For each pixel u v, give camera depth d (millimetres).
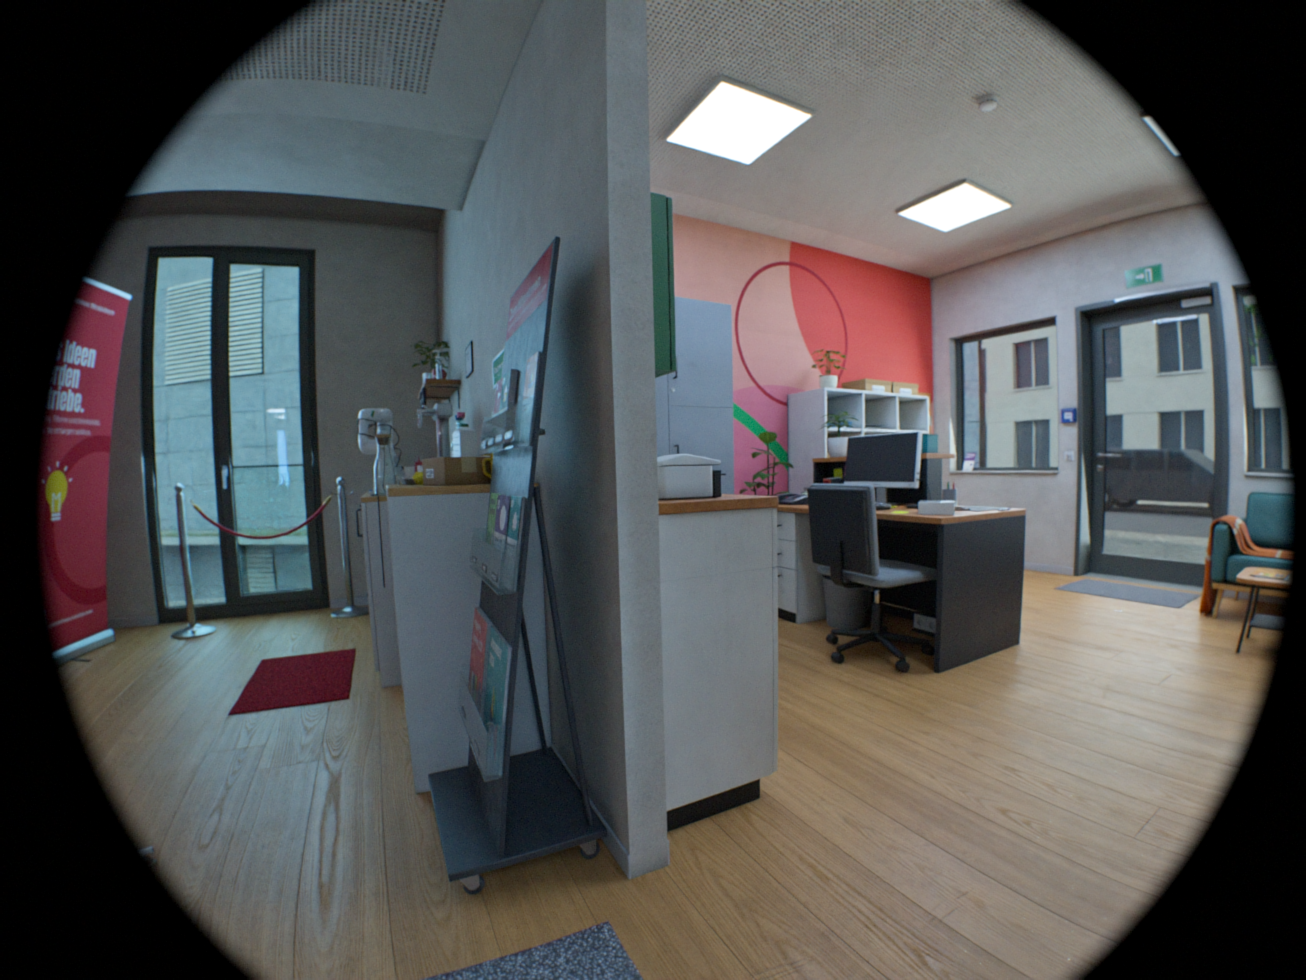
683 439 3493
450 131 2212
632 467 1175
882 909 1095
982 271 4949
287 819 1411
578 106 1247
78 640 2621
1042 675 2339
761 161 3318
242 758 1731
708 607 1409
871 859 1263
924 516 2471
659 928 1079
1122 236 3801
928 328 5491
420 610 1571
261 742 1859
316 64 1654
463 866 1141
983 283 4955
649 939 1049
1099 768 1544
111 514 3221
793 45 2266
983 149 3049
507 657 1179
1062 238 4242
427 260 4126
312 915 1058
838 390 4330
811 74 2471
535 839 1245
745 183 3604
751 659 1486
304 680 2489
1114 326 4113
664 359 1385
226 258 3472
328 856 1270
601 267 1165
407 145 2283
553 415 1540
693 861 1294
